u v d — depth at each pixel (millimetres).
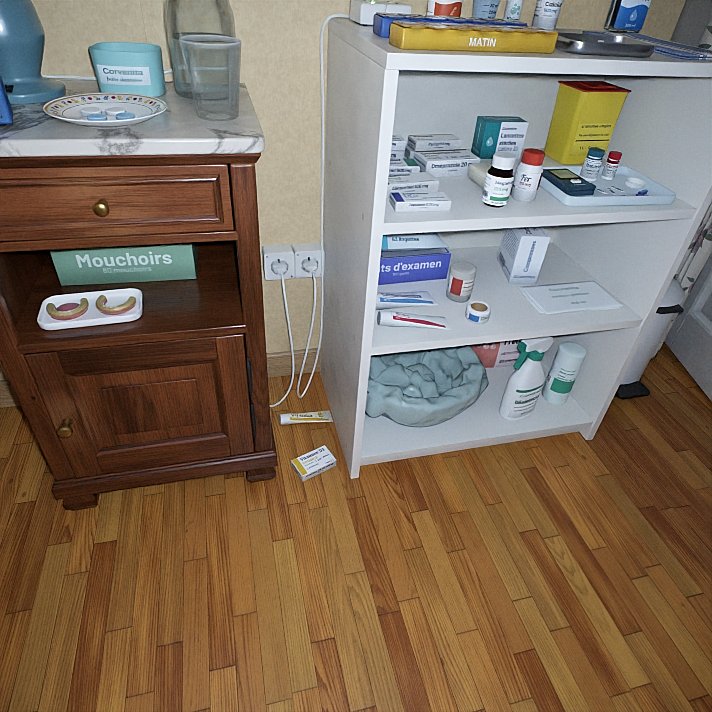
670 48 788
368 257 786
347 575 935
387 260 1036
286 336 1292
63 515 994
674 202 903
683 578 971
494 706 785
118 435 914
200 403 916
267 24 881
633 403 1356
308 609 883
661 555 1007
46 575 901
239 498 1050
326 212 1065
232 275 953
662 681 828
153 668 797
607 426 1281
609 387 1141
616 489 1128
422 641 853
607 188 925
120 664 799
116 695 766
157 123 671
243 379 897
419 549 985
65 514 996
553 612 905
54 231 670
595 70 686
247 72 917
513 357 1336
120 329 802
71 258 863
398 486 1098
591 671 833
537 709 786
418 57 623
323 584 919
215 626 851
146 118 628
